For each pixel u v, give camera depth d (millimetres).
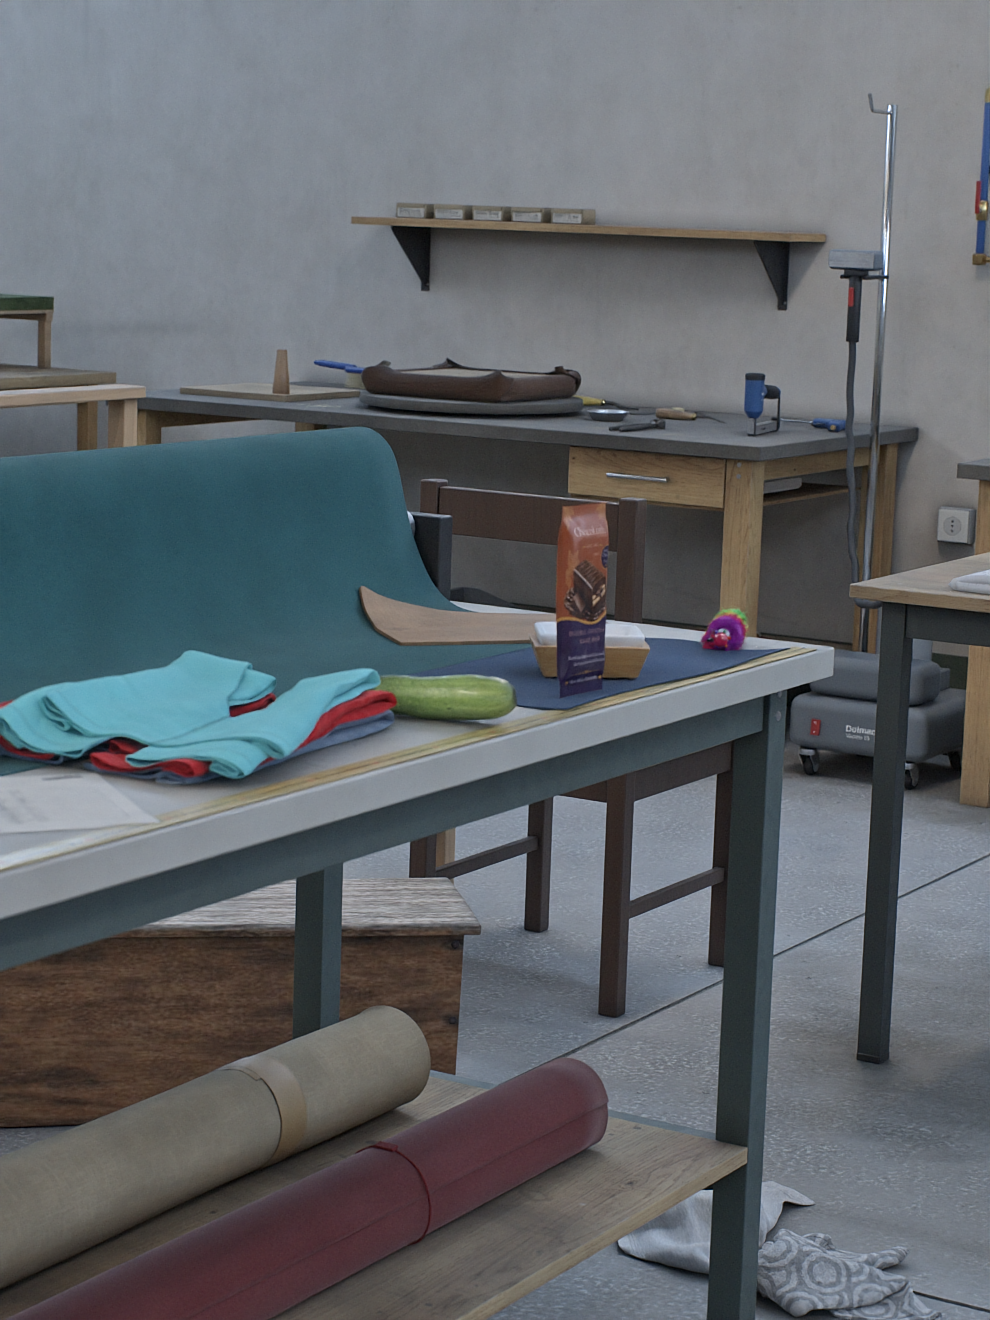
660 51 7804
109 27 8789
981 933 5428
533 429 7058
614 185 7929
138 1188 2964
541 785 2868
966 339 7437
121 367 8924
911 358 7524
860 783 6819
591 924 5394
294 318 8554
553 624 3099
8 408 9189
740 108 7698
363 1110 3332
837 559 7707
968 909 5613
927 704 6781
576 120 7968
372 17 8281
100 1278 2631
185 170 8702
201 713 2622
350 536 3427
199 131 8656
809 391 7691
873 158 7513
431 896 4310
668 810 6438
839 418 7654
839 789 6739
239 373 8687
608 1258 3686
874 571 7534
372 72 8304
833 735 6803
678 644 3302
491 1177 3116
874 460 6998
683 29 7760
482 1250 3016
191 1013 4135
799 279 7667
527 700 2895
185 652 2790
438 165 8223
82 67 8863
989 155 7296
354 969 4172
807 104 7594
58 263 9008
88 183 8906
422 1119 3438
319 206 8458
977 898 5706
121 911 2301
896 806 4507
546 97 8009
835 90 7547
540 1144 3205
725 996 3370
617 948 4757
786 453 6859
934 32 7382
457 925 4174
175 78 8680
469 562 8330
